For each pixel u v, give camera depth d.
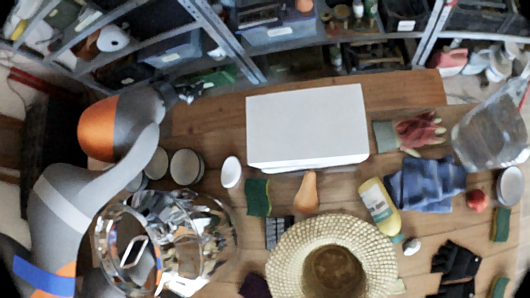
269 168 0.663
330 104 0.538
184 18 0.970
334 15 1.166
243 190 0.786
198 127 1.268
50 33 1.237
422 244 0.609
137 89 0.504
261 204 0.736
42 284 0.248
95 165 1.003
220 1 1.377
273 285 0.621
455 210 0.594
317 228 0.623
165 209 0.538
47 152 1.438
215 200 0.747
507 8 0.724
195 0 0.853
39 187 0.309
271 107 0.573
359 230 0.586
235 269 0.750
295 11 1.047
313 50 1.457
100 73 1.405
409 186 0.640
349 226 0.597
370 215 0.671
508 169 0.505
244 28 1.107
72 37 0.911
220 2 1.386
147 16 0.909
